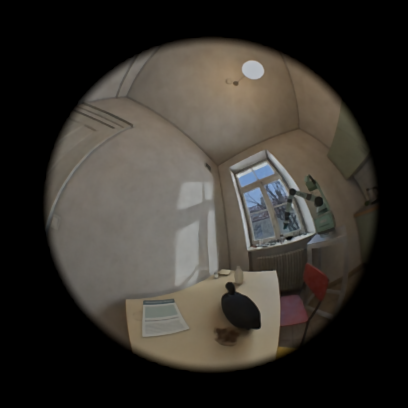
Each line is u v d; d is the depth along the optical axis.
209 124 1.119
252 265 0.970
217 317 0.122
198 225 0.847
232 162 1.843
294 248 0.641
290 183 0.918
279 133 1.013
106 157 0.180
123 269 0.173
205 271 0.666
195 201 0.937
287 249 0.715
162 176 0.646
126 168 0.353
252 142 1.456
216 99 0.604
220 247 1.033
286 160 0.907
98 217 0.145
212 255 0.847
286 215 0.743
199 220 0.887
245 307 0.119
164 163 0.697
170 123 0.941
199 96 0.530
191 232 0.735
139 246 0.331
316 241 0.248
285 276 0.515
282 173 1.084
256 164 1.655
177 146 0.955
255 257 1.001
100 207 0.167
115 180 0.275
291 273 0.461
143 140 0.486
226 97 0.551
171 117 0.841
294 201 0.915
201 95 0.513
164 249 0.466
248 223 1.413
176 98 0.484
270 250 0.893
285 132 0.913
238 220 1.268
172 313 0.113
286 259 0.598
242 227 1.178
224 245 1.134
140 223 0.392
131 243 0.295
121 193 0.313
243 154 1.674
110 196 0.239
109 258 0.130
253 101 0.523
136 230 0.353
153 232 0.449
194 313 0.145
